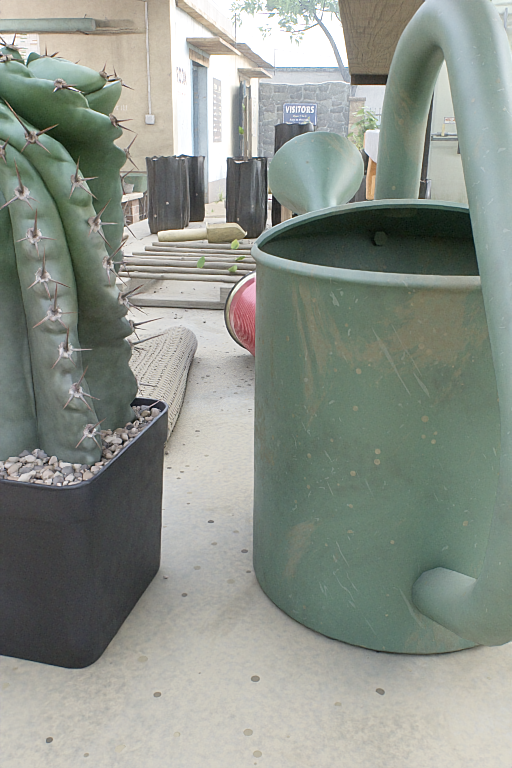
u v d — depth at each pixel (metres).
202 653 0.312
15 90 0.255
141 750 0.262
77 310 0.284
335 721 0.276
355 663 0.307
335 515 0.299
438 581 0.275
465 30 0.240
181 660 0.308
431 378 0.268
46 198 0.257
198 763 0.257
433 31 0.262
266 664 0.306
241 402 0.609
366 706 0.284
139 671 0.301
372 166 0.735
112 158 0.290
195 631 0.326
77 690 0.290
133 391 0.333
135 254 1.121
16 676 0.297
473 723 0.276
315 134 0.573
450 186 6.717
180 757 0.260
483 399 0.273
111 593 0.310
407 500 0.286
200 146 11.260
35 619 0.295
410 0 0.866
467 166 0.230
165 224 1.635
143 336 0.717
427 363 0.266
